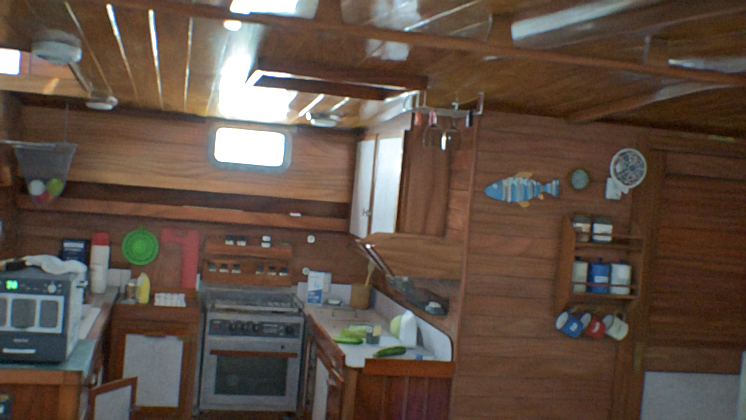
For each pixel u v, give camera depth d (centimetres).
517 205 362.2
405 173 381.4
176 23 250.9
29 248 468.6
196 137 469.5
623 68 199.2
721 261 387.2
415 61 280.1
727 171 384.5
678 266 382.2
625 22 169.6
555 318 369.2
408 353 383.0
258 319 445.6
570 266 355.7
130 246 476.3
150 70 333.6
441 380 359.1
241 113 441.8
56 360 290.5
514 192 360.0
